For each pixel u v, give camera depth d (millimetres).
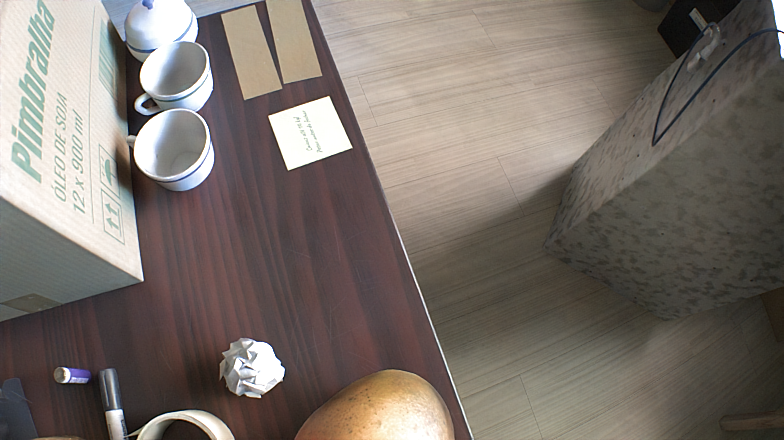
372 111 1291
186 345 410
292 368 409
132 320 414
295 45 544
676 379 1049
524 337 1081
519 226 1188
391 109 1297
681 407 1020
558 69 1401
